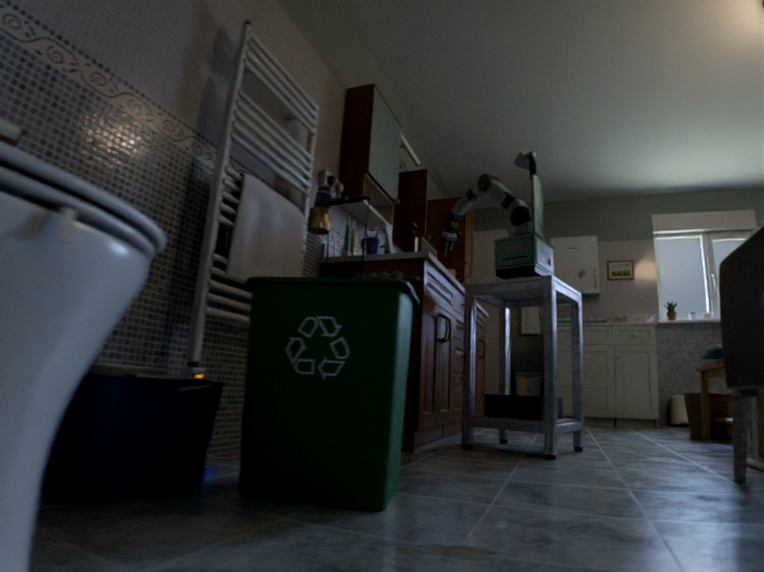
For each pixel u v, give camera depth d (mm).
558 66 2807
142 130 1219
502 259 2147
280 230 1649
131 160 1187
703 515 910
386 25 2571
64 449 790
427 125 3593
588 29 2466
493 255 4571
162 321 1281
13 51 869
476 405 3024
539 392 4213
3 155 354
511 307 2393
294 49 1968
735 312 1248
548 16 2405
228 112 1442
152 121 1251
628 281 4421
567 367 3893
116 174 1143
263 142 1751
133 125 1190
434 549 712
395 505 982
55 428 475
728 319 1308
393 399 967
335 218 2304
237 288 1591
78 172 1040
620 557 677
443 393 2205
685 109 3086
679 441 2533
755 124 3133
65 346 446
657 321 4208
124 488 846
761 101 2859
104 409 812
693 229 4290
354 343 983
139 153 1211
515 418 1956
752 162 3673
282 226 1665
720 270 1395
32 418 424
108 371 851
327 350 991
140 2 1190
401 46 2739
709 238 4267
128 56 1165
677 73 2729
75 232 425
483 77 2979
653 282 4331
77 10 1009
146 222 526
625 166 4002
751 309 1131
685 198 4379
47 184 409
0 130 780
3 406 390
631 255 4462
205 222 1452
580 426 2040
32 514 441
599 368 3796
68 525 658
